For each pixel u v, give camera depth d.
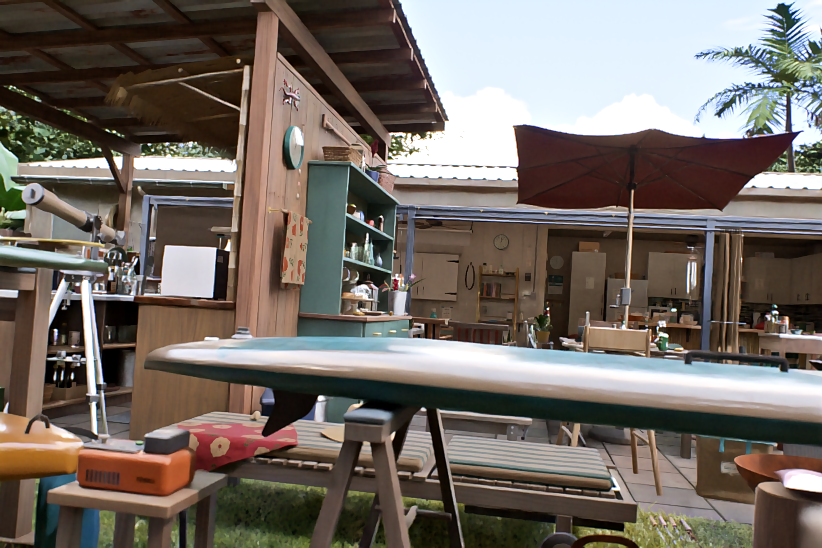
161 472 1.640
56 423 4.604
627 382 1.501
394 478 1.550
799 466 3.156
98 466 1.669
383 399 1.604
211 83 4.134
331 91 5.125
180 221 8.328
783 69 24.787
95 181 11.190
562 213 7.511
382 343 1.815
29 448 1.937
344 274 4.674
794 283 11.830
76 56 5.140
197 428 2.895
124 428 4.584
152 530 1.609
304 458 2.694
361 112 5.709
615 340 3.772
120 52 5.063
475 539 2.754
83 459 1.677
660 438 5.523
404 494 2.578
